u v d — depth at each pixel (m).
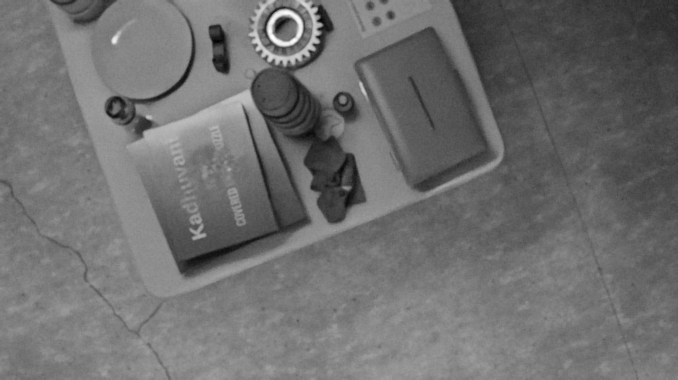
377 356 2.597
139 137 1.877
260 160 1.825
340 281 2.604
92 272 2.606
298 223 1.870
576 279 2.604
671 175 2.614
